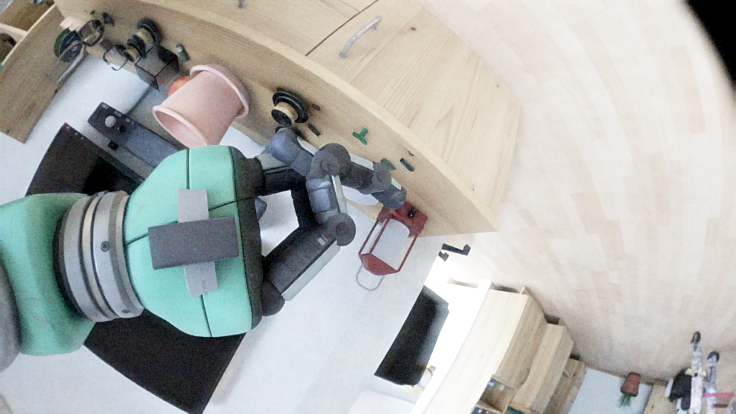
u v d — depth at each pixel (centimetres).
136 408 61.7
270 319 75.5
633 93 20.4
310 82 34.9
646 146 26.5
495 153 45.0
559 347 149.6
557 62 33.8
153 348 58.3
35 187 42.9
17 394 40.1
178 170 8.9
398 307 88.0
